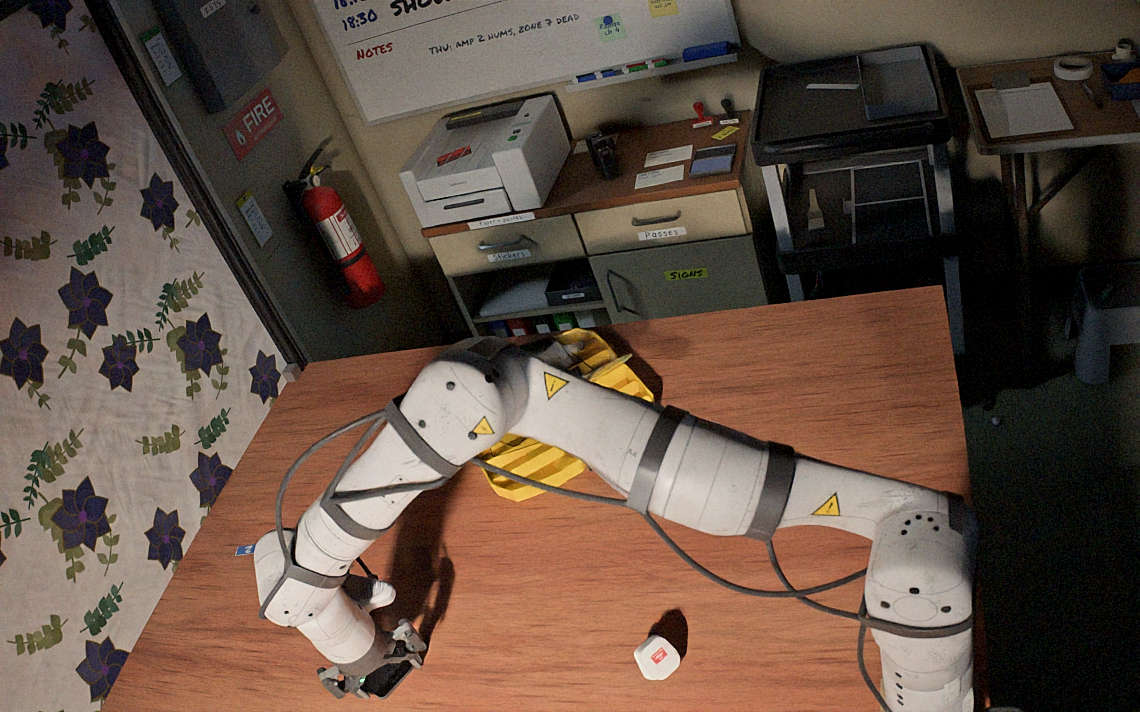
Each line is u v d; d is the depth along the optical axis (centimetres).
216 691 127.7
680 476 75.1
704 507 75.2
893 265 268.7
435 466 79.7
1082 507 204.4
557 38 250.2
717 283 244.3
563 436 82.8
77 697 127.1
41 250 131.7
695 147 242.5
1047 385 238.2
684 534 125.1
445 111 275.4
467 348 80.4
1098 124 186.0
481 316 275.7
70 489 133.1
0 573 117.6
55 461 130.9
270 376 184.8
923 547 70.8
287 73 259.6
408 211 303.9
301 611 90.7
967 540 72.1
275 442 173.7
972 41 222.3
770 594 81.0
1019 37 217.6
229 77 225.5
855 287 271.3
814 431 132.1
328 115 278.2
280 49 256.8
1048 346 249.1
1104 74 193.6
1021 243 213.0
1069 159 235.7
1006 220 242.0
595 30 246.1
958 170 247.9
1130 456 209.9
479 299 281.8
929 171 237.8
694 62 239.2
